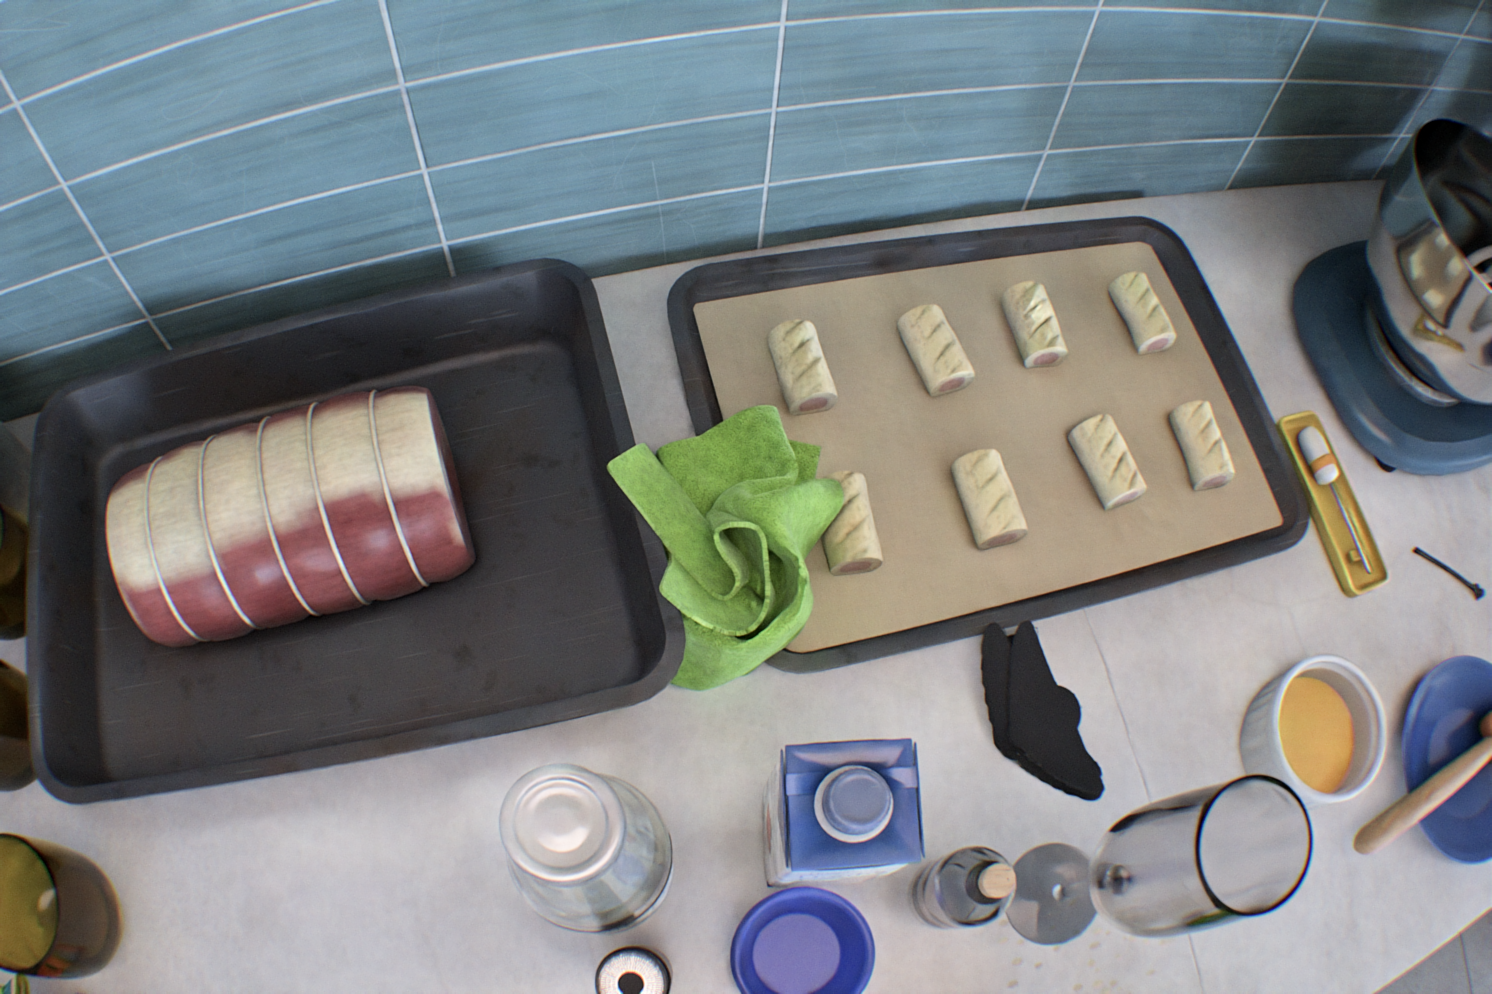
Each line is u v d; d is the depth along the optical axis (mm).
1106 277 665
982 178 651
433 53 458
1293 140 673
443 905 475
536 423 603
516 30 459
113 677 518
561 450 595
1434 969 1198
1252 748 501
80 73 389
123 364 548
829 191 631
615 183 579
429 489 484
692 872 488
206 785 438
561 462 592
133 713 509
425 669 532
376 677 529
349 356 592
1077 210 699
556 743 518
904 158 616
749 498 513
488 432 600
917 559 566
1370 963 449
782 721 527
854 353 628
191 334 587
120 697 513
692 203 611
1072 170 661
